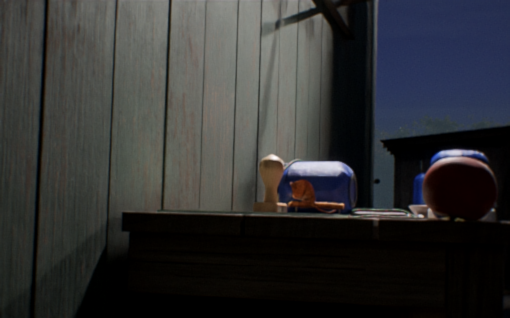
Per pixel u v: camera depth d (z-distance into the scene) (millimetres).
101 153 778
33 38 656
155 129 914
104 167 785
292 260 793
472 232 736
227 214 792
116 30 810
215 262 811
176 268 821
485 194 729
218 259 811
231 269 807
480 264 752
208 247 814
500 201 11836
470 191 725
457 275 756
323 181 1193
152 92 904
